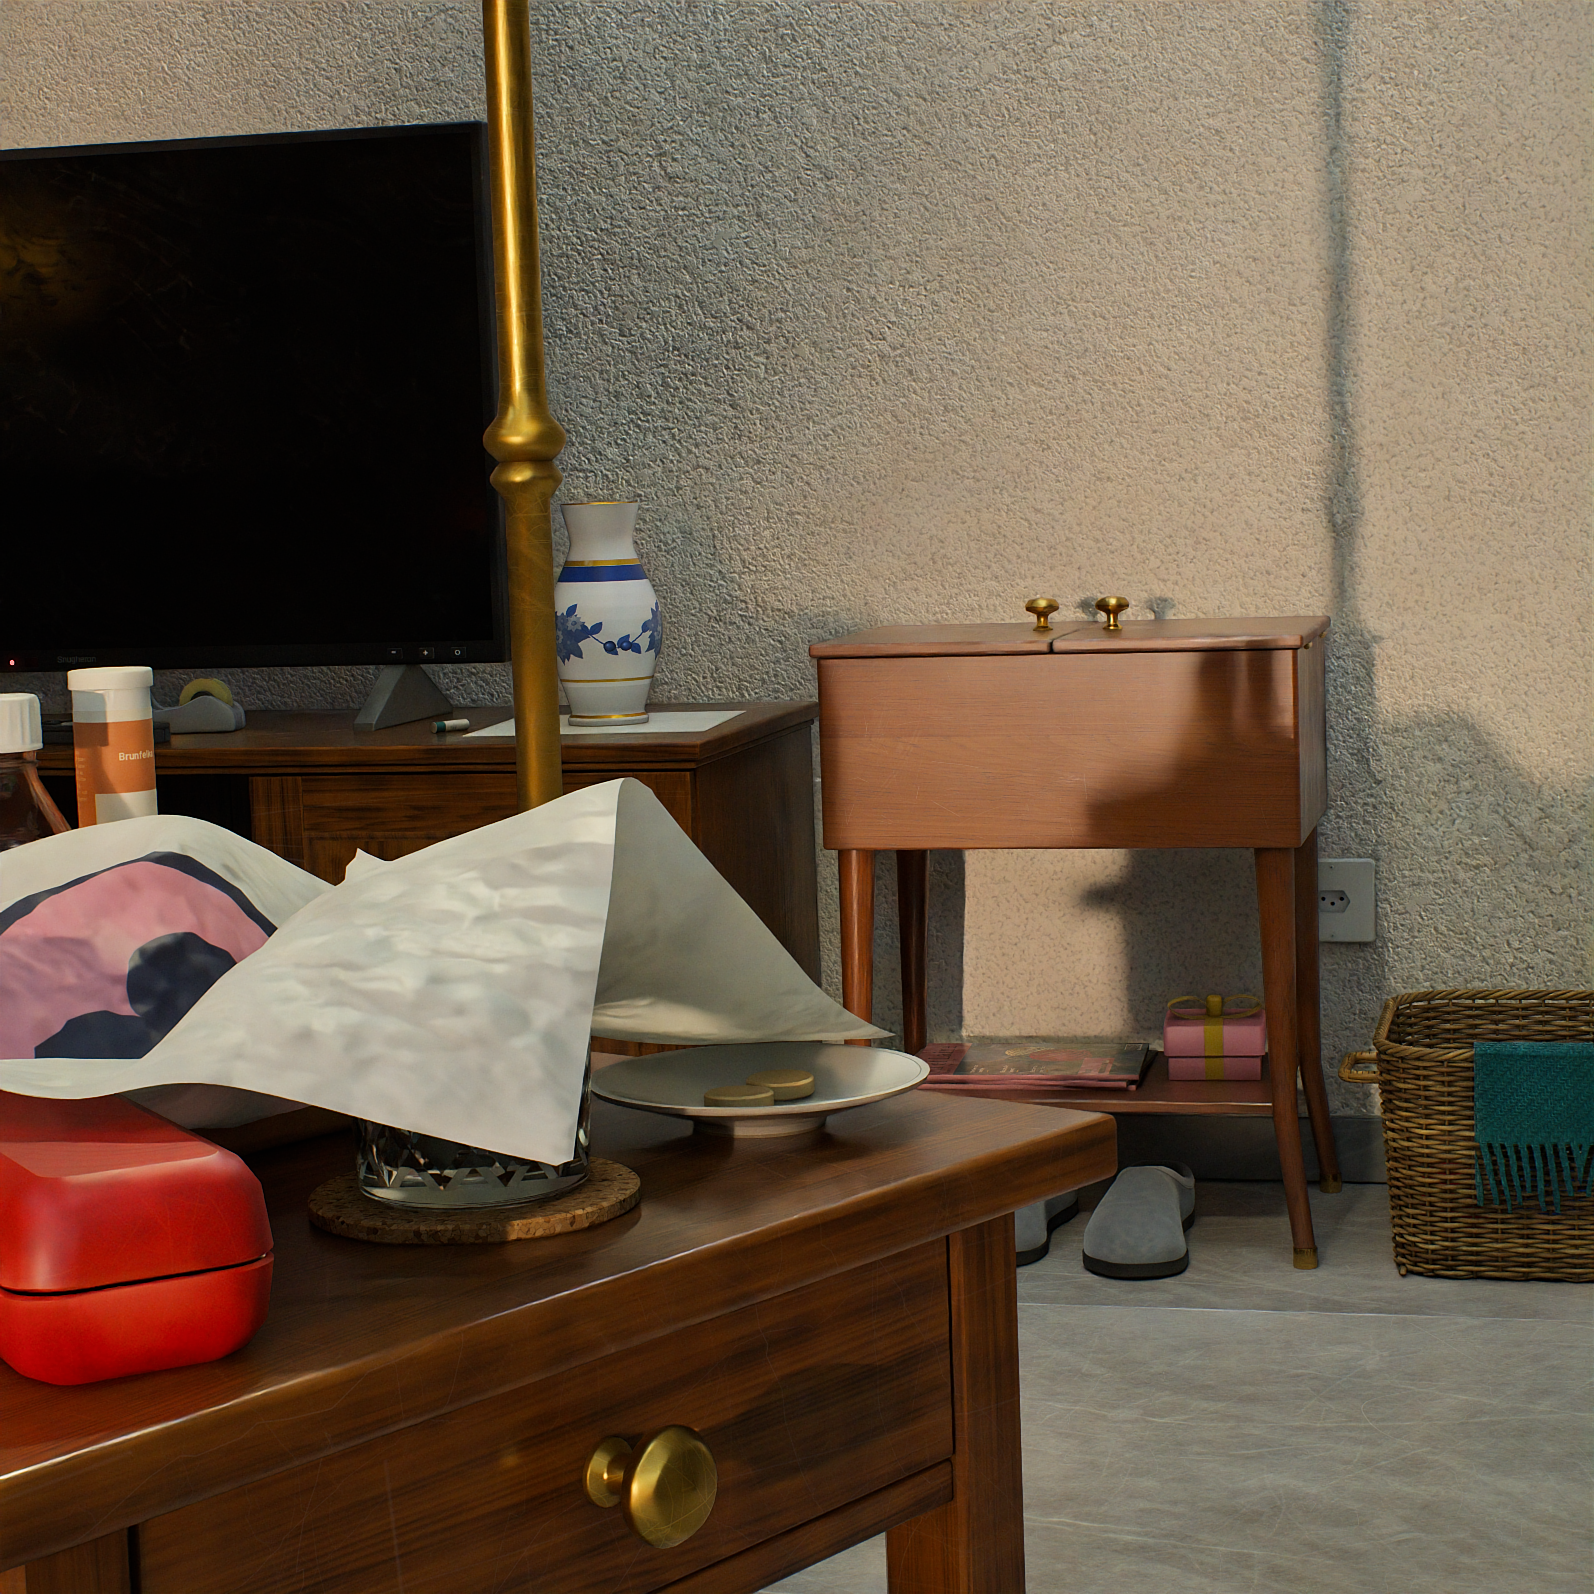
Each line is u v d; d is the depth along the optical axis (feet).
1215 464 10.751
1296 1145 9.779
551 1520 2.901
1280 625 10.075
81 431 10.908
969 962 11.145
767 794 10.515
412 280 10.563
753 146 11.013
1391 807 10.735
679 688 11.290
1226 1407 8.379
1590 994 10.386
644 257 11.149
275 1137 3.409
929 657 9.854
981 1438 3.421
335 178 10.589
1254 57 10.574
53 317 10.887
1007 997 11.126
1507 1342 8.897
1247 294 10.664
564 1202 3.040
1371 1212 10.462
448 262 10.527
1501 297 10.468
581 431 11.273
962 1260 3.381
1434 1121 9.507
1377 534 10.647
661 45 11.052
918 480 11.001
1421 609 10.639
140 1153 2.611
